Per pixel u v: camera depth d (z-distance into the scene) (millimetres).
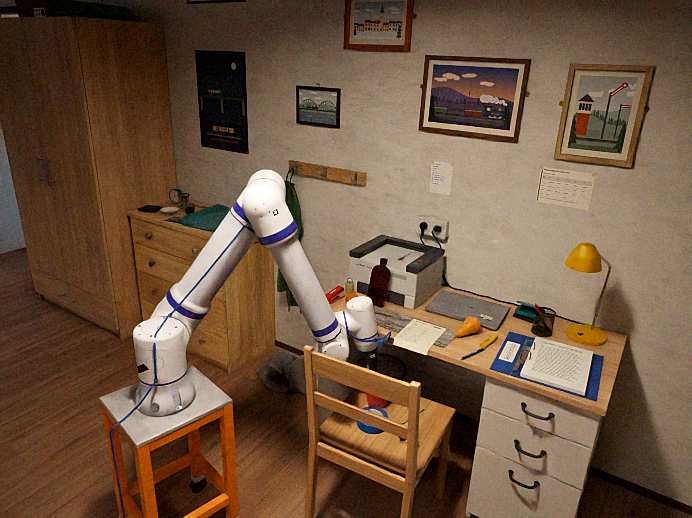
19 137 3249
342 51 2465
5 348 3183
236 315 2937
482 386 2568
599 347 2006
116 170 3017
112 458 1842
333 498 2190
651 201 1932
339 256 2835
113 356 3142
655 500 2237
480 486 2023
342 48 2461
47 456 2357
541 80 2021
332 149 2658
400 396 1580
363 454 1823
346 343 1773
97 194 2952
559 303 2234
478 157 2248
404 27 2258
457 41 2156
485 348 1962
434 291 2419
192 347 3107
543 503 1887
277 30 2636
